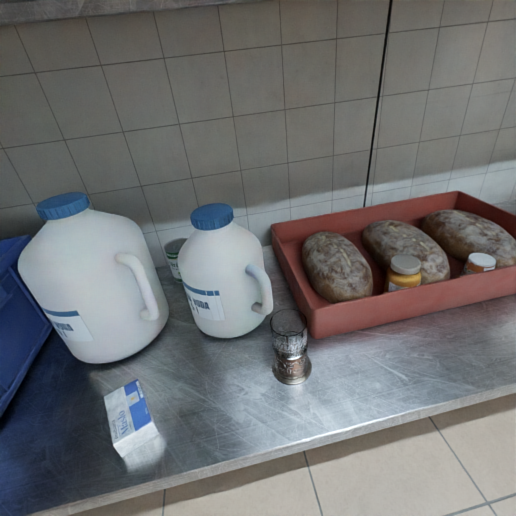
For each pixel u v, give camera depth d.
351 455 0.617
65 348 0.680
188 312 0.741
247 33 0.723
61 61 0.682
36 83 0.693
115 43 0.684
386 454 0.612
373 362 0.567
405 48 0.809
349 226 0.968
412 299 0.618
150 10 0.610
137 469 0.452
